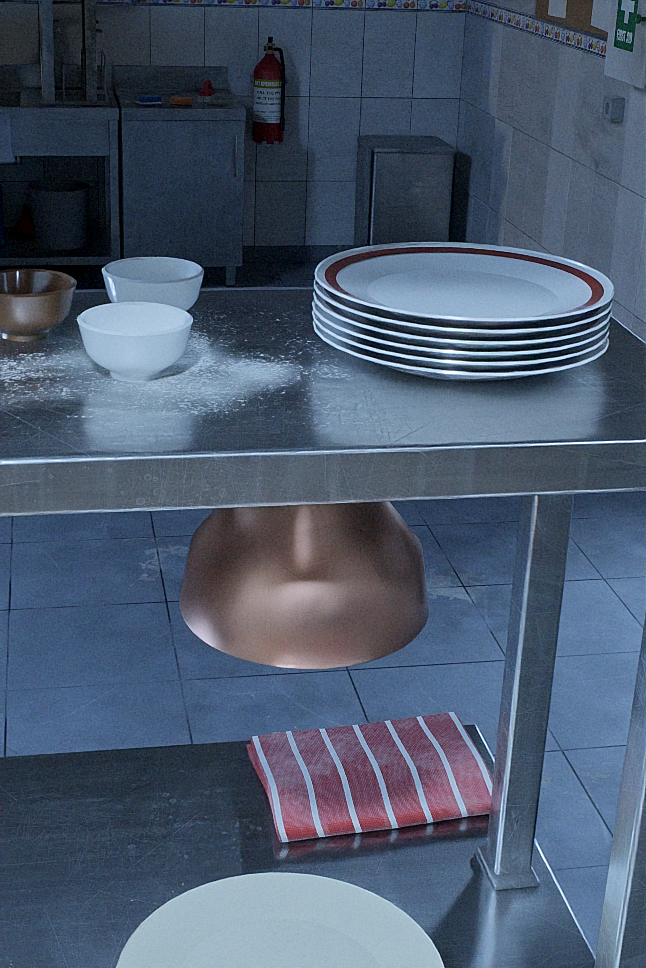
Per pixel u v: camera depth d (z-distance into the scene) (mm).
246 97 6896
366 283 977
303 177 7099
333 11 6813
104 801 1396
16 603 3780
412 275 1004
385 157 6688
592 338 914
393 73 6980
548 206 5895
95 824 1361
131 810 1384
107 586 3890
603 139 5281
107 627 3679
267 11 6758
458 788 1413
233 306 1064
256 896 1254
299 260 7261
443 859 1332
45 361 929
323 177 7117
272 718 3309
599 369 957
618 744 3261
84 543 4133
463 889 1293
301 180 7103
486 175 6712
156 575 3962
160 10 6668
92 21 6039
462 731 1507
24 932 1217
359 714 3339
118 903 1257
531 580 1185
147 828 1359
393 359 938
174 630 3678
